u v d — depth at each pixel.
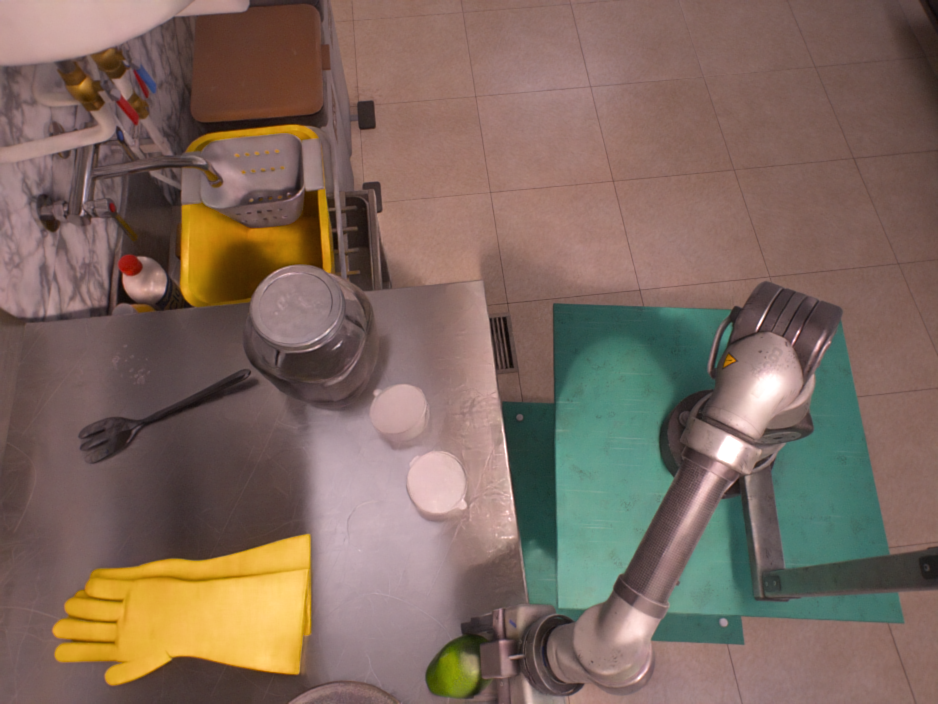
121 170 1.049
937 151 2.187
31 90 0.972
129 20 0.613
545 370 1.867
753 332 0.530
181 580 0.776
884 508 1.725
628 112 2.241
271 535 0.810
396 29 2.382
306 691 0.725
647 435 1.032
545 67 2.318
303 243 1.467
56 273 1.048
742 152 2.179
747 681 1.562
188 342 0.910
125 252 1.262
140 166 1.046
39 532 0.809
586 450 1.022
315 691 0.728
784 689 1.557
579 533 0.972
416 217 2.066
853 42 2.377
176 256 1.436
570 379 1.068
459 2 2.439
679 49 2.357
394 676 0.750
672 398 1.057
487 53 2.341
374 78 2.289
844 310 1.952
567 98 2.263
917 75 2.317
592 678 0.535
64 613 0.773
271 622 0.756
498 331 1.912
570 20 2.408
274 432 0.861
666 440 0.989
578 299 1.958
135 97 1.284
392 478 0.839
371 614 0.776
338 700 0.732
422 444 0.857
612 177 2.136
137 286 1.198
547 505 1.705
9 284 0.931
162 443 0.854
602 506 0.988
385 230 2.046
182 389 0.883
